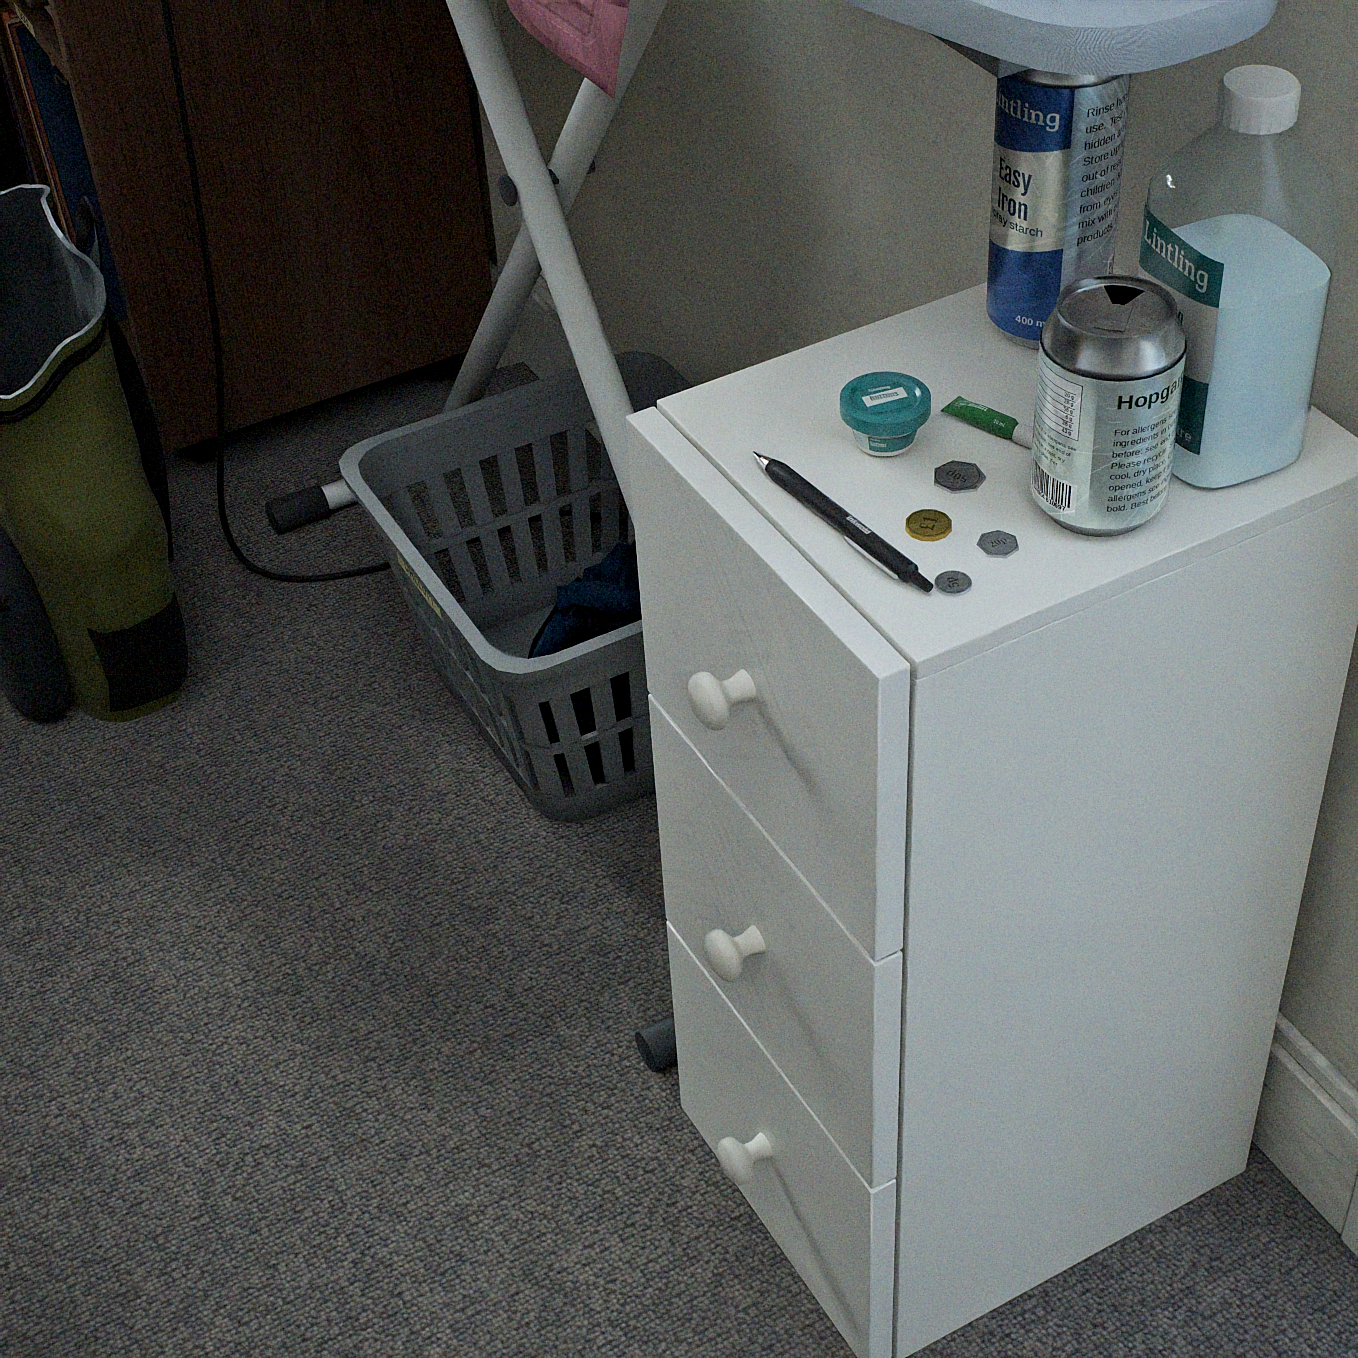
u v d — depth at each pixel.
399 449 1.836
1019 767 1.090
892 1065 1.194
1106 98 1.083
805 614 1.045
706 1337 1.421
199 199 1.785
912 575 1.036
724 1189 1.506
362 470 1.811
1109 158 1.109
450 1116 1.564
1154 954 1.263
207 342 2.058
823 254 1.635
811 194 1.618
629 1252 1.472
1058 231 1.128
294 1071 1.601
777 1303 1.438
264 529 2.091
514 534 1.928
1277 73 0.988
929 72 1.414
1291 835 1.263
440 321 2.176
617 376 1.562
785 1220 1.433
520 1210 1.502
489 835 1.772
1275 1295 1.423
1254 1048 1.396
